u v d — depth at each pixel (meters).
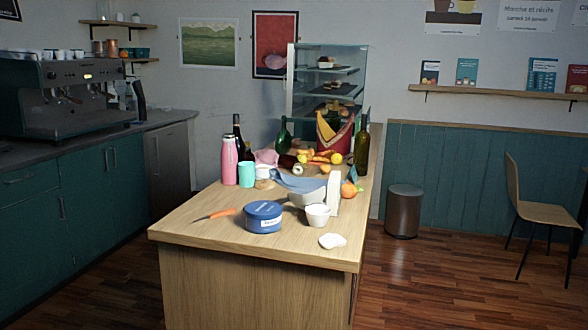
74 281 2.374
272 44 3.285
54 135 2.095
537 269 2.735
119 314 2.104
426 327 2.115
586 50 2.764
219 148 3.681
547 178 3.049
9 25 2.351
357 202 1.469
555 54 2.816
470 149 3.132
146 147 2.883
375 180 3.401
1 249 1.828
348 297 1.388
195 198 1.447
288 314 1.178
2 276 1.852
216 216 1.286
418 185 3.310
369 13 3.049
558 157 2.988
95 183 2.414
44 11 2.557
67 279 2.325
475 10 2.864
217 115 3.593
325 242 1.112
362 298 2.353
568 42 2.776
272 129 3.501
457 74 2.976
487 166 3.136
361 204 1.451
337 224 1.271
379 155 3.332
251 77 3.416
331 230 1.226
